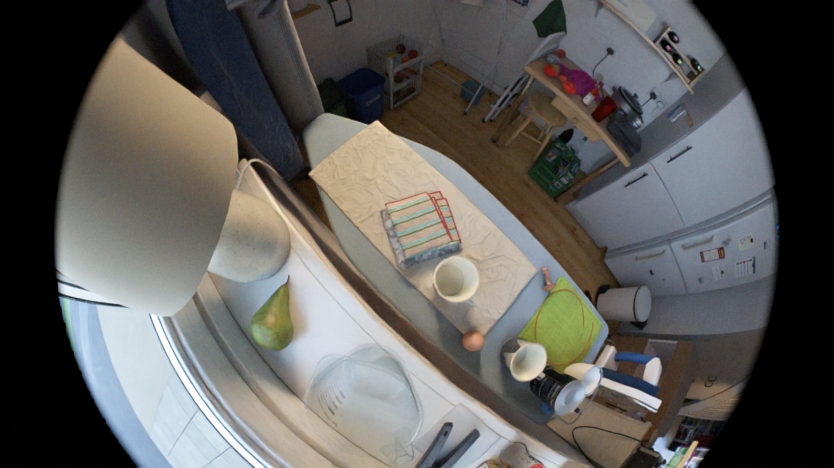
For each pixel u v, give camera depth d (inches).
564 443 25.43
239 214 7.40
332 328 11.06
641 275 44.42
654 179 28.20
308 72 15.63
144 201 2.08
